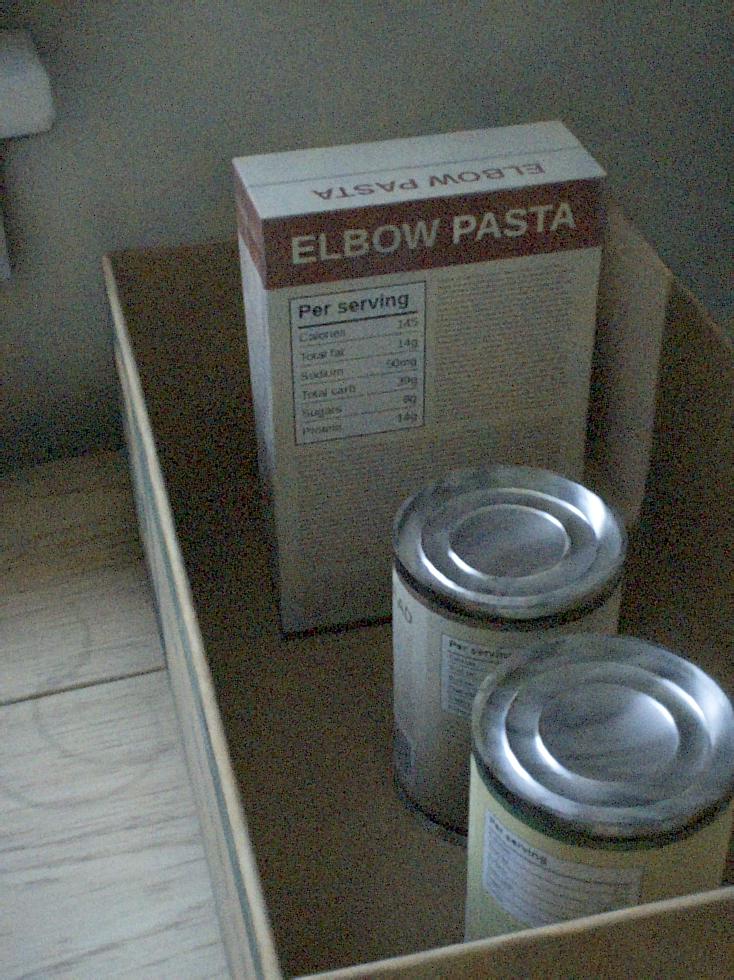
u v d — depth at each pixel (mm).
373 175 551
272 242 533
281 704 608
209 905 536
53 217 714
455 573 501
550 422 604
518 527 520
